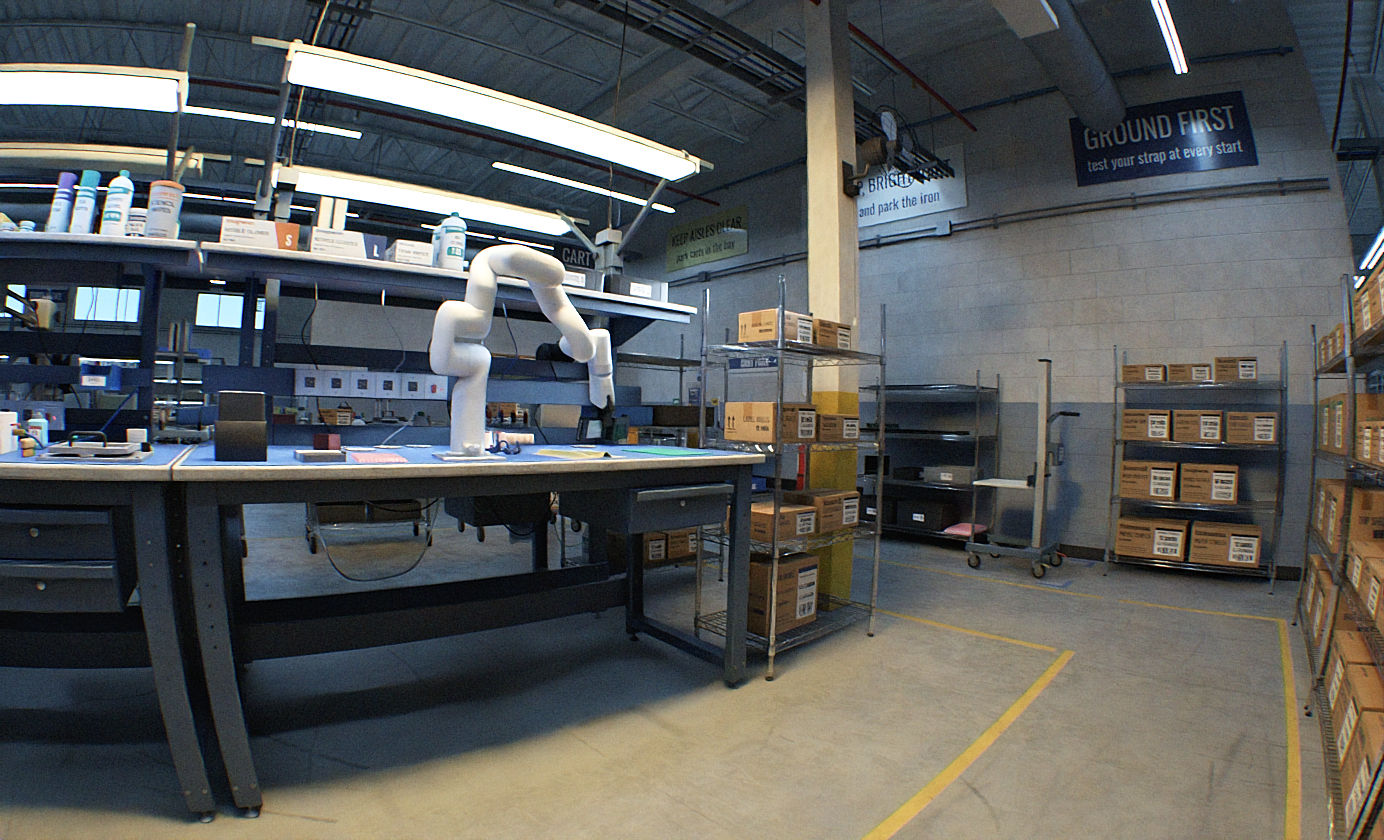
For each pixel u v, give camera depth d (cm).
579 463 172.4
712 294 739.3
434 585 241.7
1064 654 237.0
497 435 240.8
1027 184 450.3
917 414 532.1
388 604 227.9
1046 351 443.1
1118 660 222.2
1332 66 318.2
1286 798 98.3
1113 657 226.2
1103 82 318.7
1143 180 376.6
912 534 531.1
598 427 197.0
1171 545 333.9
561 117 191.2
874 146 286.3
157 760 117.0
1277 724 137.4
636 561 275.9
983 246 483.2
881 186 558.7
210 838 95.4
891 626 291.4
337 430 198.4
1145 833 108.3
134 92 104.1
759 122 683.0
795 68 338.5
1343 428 159.1
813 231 330.6
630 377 863.4
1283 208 295.0
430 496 147.2
